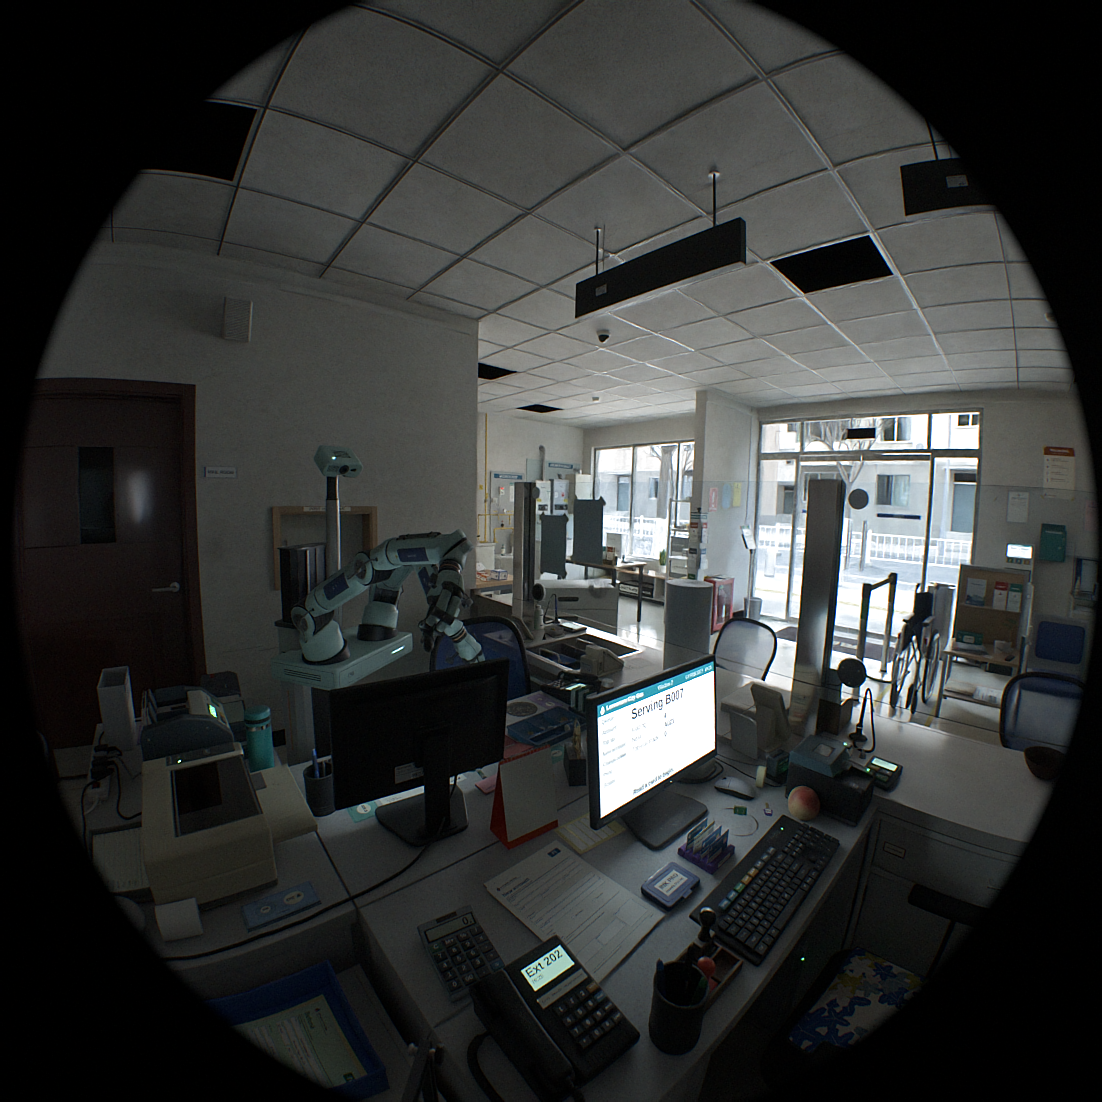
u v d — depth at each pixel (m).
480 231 2.347
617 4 1.063
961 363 3.811
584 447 9.236
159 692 1.283
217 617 2.641
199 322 2.426
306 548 1.874
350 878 0.930
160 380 2.332
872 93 1.220
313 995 0.752
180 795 1.010
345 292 2.955
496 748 1.242
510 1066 0.582
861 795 1.089
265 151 1.629
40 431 2.001
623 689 1.064
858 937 1.224
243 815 0.912
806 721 1.538
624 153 1.723
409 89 1.397
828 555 1.470
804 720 1.543
